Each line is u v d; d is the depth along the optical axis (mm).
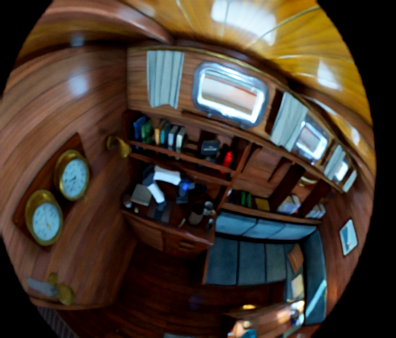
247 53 404
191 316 939
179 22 260
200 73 569
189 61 559
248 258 1181
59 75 210
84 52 279
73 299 199
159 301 1048
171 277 1310
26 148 139
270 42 188
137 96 745
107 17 109
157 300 1053
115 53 473
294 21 54
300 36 75
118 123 748
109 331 477
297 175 763
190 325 841
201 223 1026
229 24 202
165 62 497
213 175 937
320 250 690
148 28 243
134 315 827
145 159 954
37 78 109
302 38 75
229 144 971
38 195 201
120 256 1049
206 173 942
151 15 204
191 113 735
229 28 228
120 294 981
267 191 1137
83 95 386
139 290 1099
